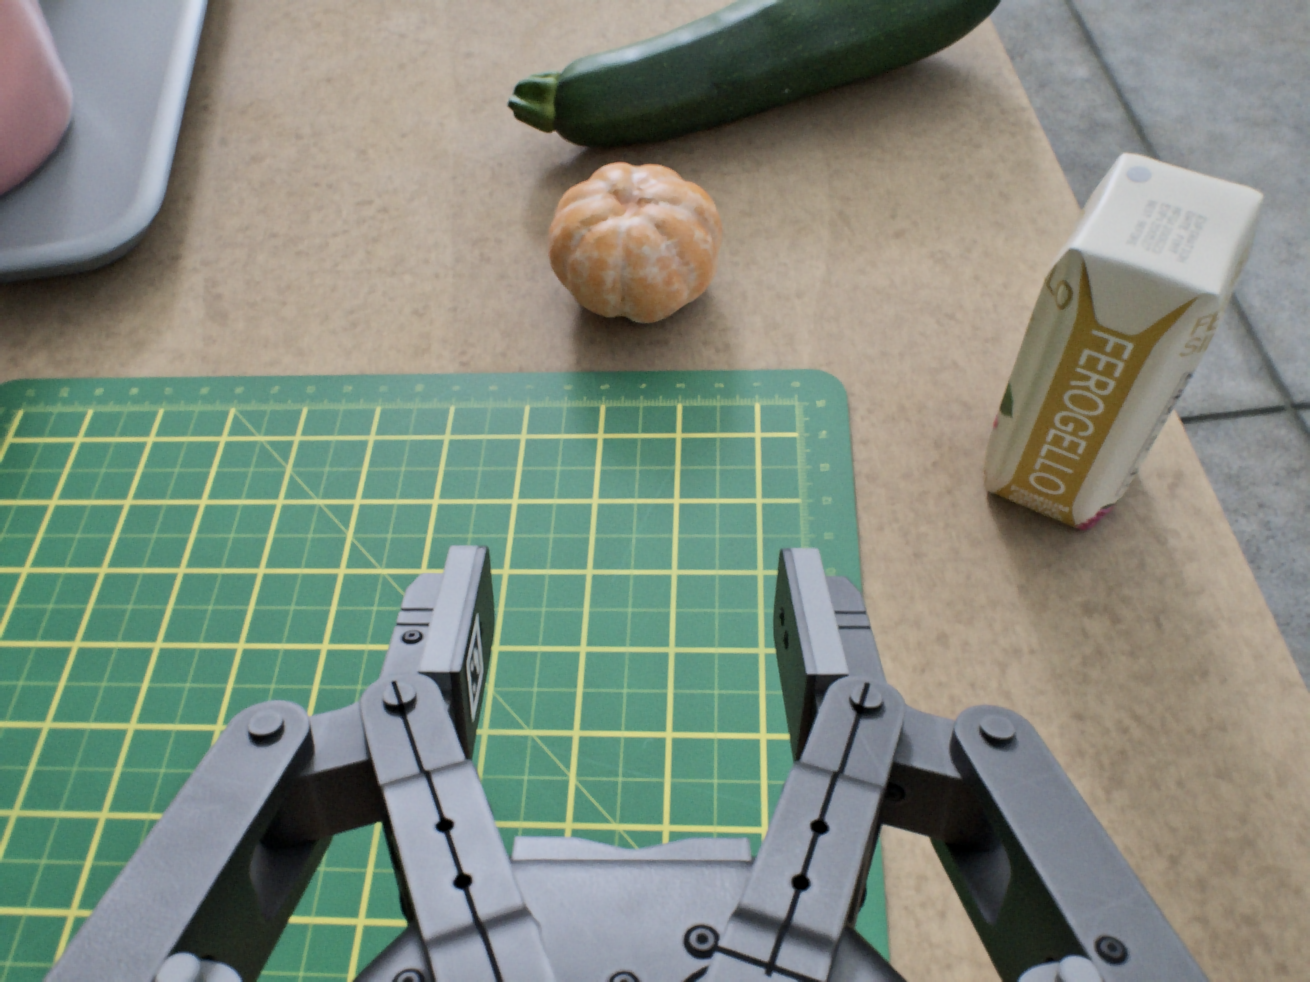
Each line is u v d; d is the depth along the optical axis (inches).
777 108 16.96
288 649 12.19
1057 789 5.72
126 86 18.23
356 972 10.24
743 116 16.51
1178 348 9.53
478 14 18.94
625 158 16.56
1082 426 10.81
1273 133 61.31
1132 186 9.79
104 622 12.56
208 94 18.20
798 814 5.31
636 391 13.89
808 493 12.85
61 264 14.97
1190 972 4.82
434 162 16.82
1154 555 12.19
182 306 15.47
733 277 15.02
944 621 11.92
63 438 14.14
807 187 15.92
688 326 14.58
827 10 15.56
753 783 10.98
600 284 13.52
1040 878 5.26
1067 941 5.06
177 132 16.40
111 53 18.80
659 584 12.32
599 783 11.09
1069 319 9.85
